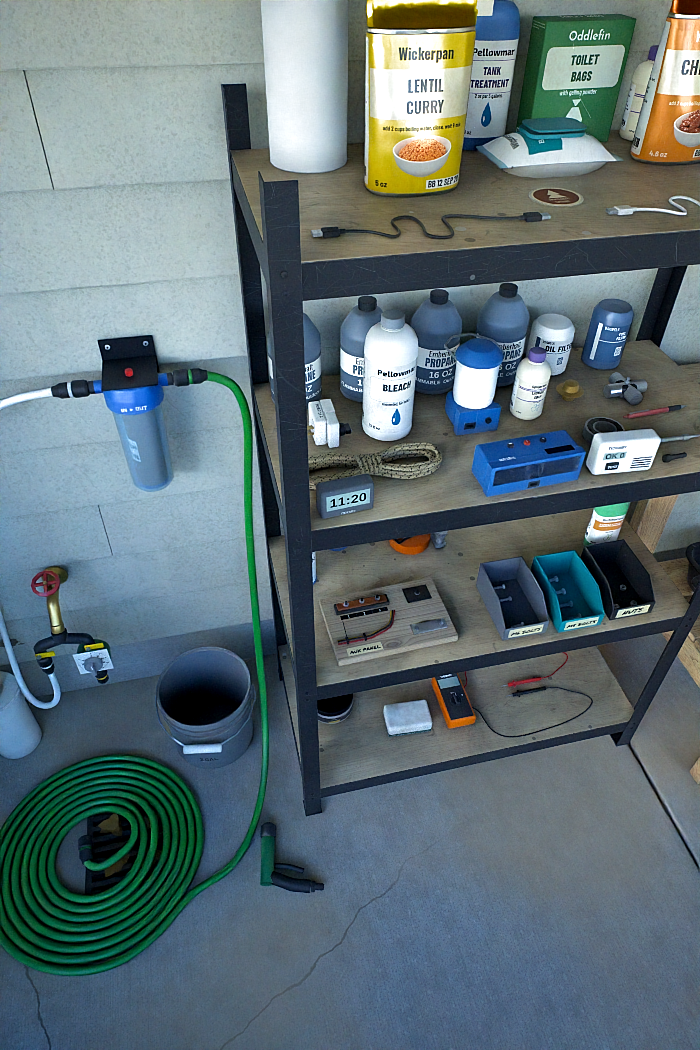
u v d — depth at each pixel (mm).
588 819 1781
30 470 1483
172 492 1599
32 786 1821
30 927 1582
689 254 933
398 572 1637
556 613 1509
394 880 1667
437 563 1660
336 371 1493
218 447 1554
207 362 1414
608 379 1453
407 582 1591
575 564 1598
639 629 1548
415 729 1796
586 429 1291
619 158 1049
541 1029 1459
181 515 1658
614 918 1615
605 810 1798
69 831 1739
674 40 999
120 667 2012
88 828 1743
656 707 2020
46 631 1813
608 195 998
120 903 1606
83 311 1285
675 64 1015
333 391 1404
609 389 1387
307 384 1314
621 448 1186
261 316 1329
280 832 1745
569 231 899
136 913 1591
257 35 1062
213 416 1491
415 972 1530
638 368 1486
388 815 1780
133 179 1152
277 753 1899
